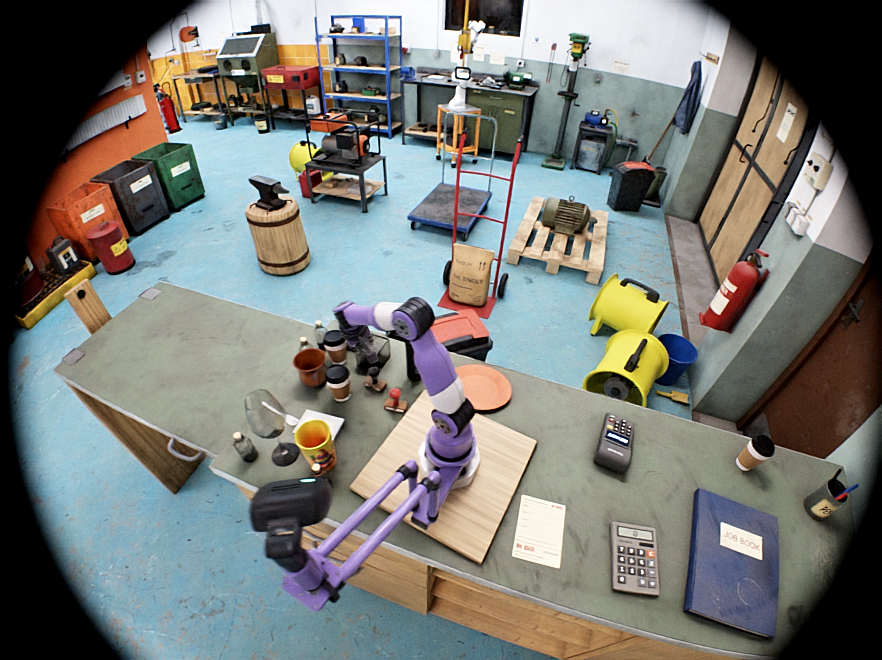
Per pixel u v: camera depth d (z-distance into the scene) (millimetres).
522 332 2764
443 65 5102
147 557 1583
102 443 1958
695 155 3805
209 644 1379
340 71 5570
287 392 1103
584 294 3123
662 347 2164
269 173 4606
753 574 774
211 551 1638
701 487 953
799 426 1715
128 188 3212
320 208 3956
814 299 1616
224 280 3032
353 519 548
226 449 965
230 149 5263
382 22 4911
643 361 2072
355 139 3630
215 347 1225
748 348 1921
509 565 813
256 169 4700
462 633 1490
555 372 2509
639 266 3480
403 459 956
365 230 3666
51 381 2222
